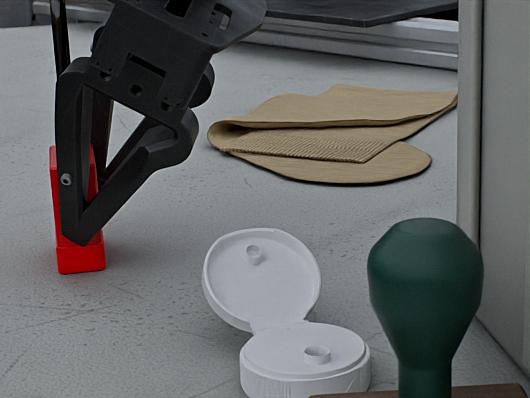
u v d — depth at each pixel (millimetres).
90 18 1111
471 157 373
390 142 617
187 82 370
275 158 601
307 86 786
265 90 779
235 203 540
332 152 600
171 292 436
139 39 366
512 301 356
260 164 594
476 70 364
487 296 379
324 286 436
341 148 607
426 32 823
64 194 438
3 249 491
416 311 276
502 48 346
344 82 794
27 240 501
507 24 340
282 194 551
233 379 364
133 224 516
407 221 288
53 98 782
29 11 5686
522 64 331
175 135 412
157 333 401
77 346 393
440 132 652
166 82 370
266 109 687
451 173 573
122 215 529
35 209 544
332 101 715
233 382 362
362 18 828
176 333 400
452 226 284
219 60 893
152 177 588
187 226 511
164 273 456
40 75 863
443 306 276
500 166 356
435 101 703
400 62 848
